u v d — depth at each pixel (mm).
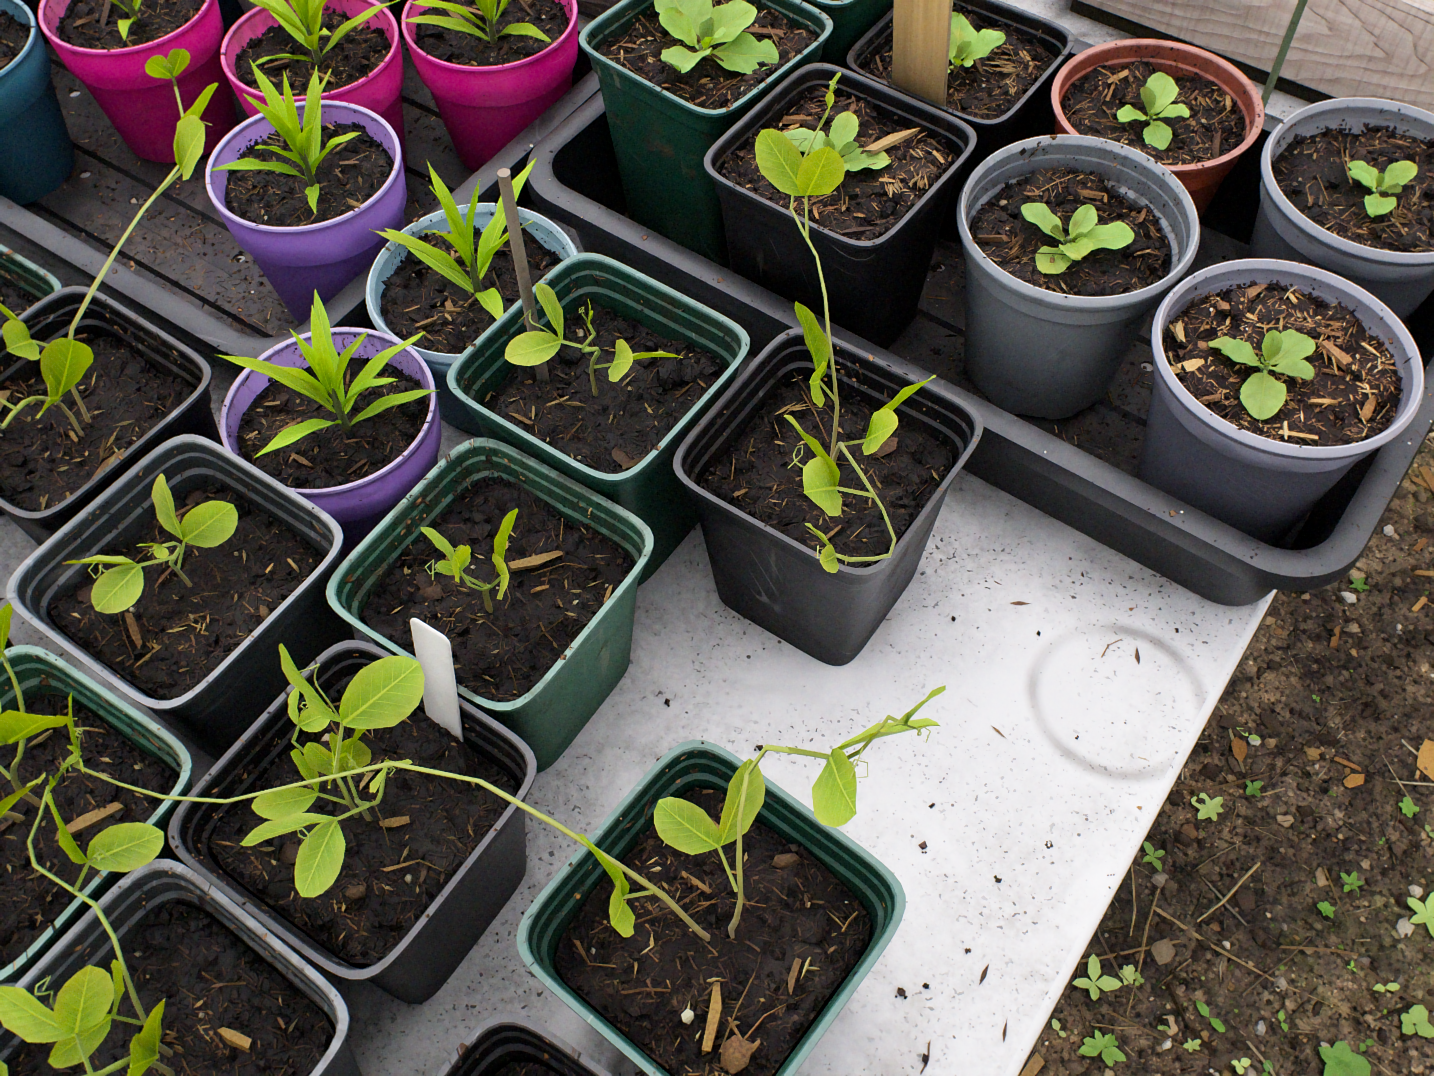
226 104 663
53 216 649
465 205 554
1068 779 478
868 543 449
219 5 705
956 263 622
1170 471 501
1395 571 1393
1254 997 1154
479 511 468
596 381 495
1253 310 492
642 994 374
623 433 475
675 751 396
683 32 559
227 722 441
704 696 499
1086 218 522
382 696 347
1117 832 467
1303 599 1380
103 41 624
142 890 383
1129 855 463
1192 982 1162
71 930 370
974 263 512
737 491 465
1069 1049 1132
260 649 431
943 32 527
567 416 486
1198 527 469
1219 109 572
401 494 488
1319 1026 1138
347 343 514
